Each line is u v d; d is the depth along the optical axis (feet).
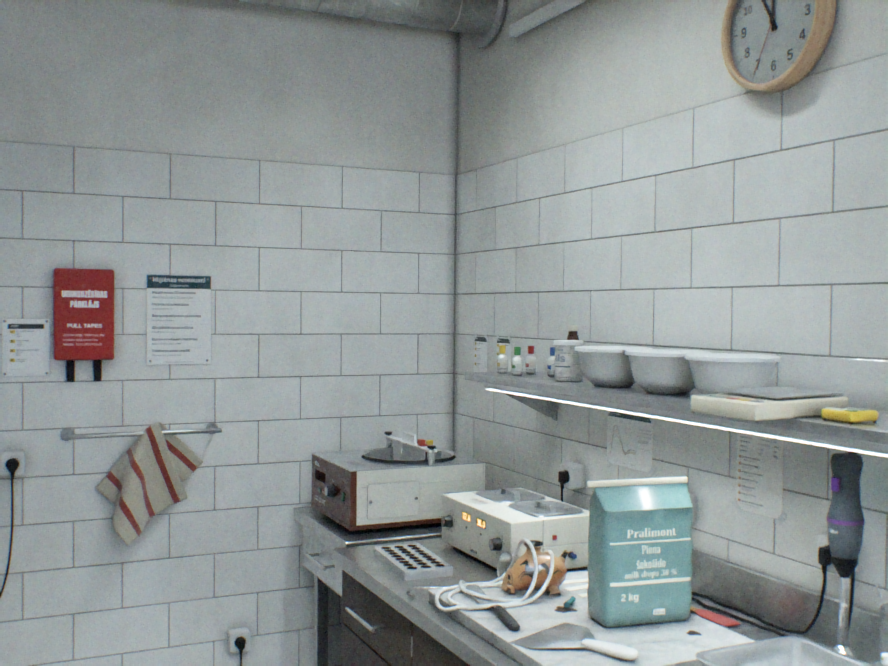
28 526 10.076
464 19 10.903
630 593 6.639
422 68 11.826
